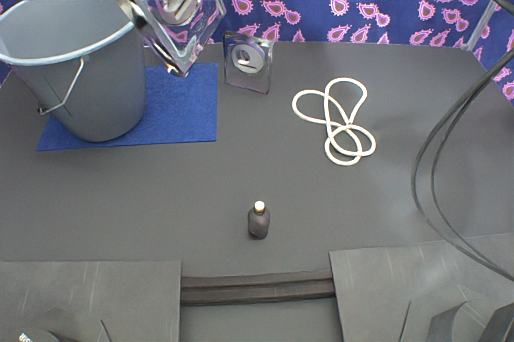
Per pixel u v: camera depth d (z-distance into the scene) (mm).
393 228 649
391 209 674
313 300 563
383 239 634
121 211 652
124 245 610
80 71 522
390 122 823
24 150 736
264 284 545
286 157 745
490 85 942
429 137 283
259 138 775
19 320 474
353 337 484
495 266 348
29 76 540
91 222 634
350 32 1000
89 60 529
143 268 539
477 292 526
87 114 639
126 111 700
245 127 794
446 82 935
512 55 196
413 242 631
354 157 752
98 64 559
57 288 509
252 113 822
